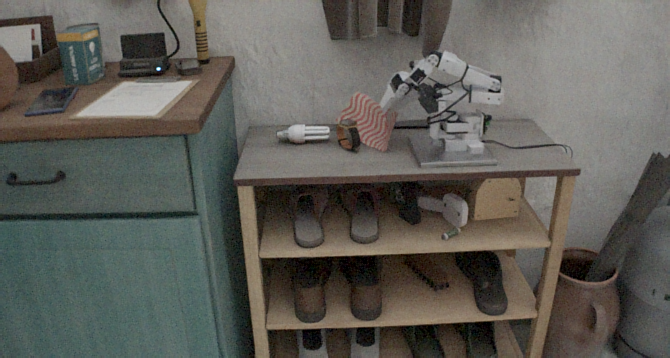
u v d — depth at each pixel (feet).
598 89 4.627
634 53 4.500
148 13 4.328
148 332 3.717
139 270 3.512
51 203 3.331
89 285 3.558
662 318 4.481
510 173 3.774
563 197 3.878
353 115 4.254
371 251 4.034
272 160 4.022
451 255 5.099
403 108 4.681
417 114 4.704
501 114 4.712
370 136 4.256
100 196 3.315
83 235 3.420
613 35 4.439
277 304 4.518
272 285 4.757
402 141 4.292
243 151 4.189
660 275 4.399
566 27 4.414
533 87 4.618
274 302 4.543
